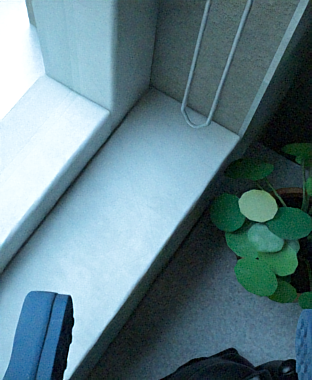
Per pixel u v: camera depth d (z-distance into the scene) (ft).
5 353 1.306
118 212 1.433
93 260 1.390
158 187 1.460
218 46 1.255
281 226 1.464
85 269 1.381
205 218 2.017
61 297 0.515
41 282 1.365
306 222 1.451
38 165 1.351
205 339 1.879
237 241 1.569
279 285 1.520
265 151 2.113
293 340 1.891
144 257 1.399
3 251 1.294
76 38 1.201
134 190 1.454
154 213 1.437
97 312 1.349
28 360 0.460
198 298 1.923
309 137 2.447
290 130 2.484
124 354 1.849
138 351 1.855
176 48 1.351
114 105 1.392
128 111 1.525
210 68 1.344
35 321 0.489
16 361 0.461
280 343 1.886
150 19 1.236
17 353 0.467
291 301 1.538
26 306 0.503
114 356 1.846
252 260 1.487
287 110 2.372
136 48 1.272
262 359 1.865
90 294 1.362
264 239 1.489
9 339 1.317
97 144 1.454
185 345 1.869
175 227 1.429
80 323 1.338
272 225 1.475
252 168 1.653
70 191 1.444
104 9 1.050
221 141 1.511
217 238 1.995
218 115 1.505
